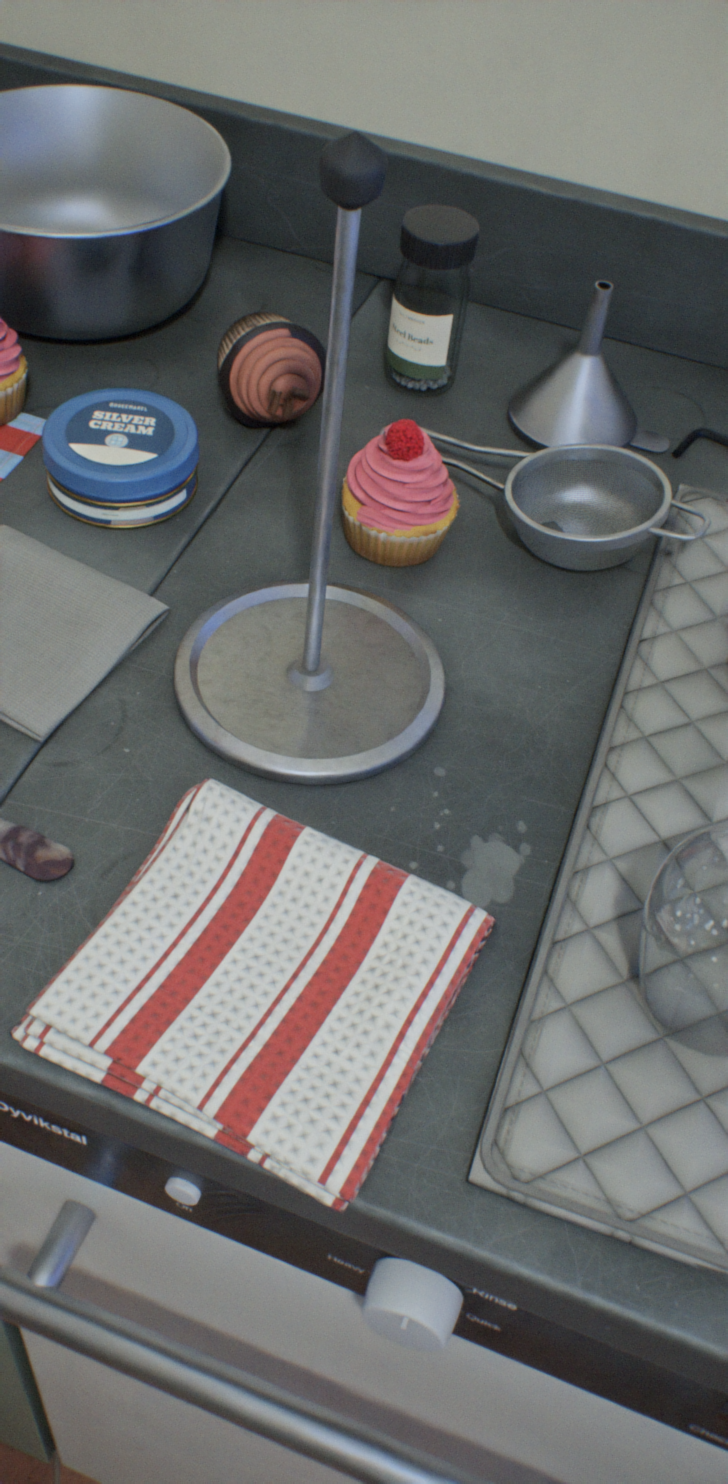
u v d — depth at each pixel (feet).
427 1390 2.203
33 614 2.241
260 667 2.190
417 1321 1.784
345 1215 1.655
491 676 2.240
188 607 2.300
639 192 2.781
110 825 1.981
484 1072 1.757
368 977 1.811
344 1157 1.641
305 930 1.859
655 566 2.413
